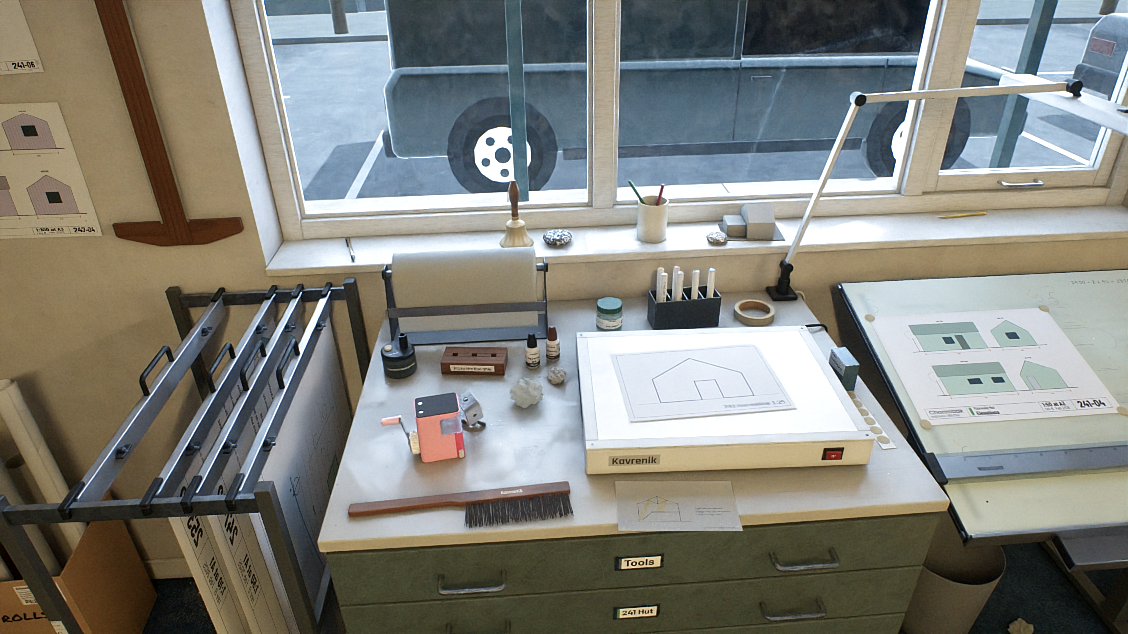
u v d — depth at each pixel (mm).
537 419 1314
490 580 1138
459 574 1126
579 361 1368
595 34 1554
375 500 1142
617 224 1784
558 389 1394
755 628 1247
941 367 1466
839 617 1254
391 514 1115
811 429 1180
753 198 1793
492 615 1182
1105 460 1290
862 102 1465
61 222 1538
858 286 1644
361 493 1156
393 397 1381
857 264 1726
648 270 1697
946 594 1748
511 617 1188
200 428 1215
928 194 1804
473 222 1756
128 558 1903
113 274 1611
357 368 1782
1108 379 1442
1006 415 1378
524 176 4446
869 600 1229
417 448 1208
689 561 1146
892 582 1209
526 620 1194
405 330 1533
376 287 1672
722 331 1453
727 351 1385
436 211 1756
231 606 1306
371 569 1108
